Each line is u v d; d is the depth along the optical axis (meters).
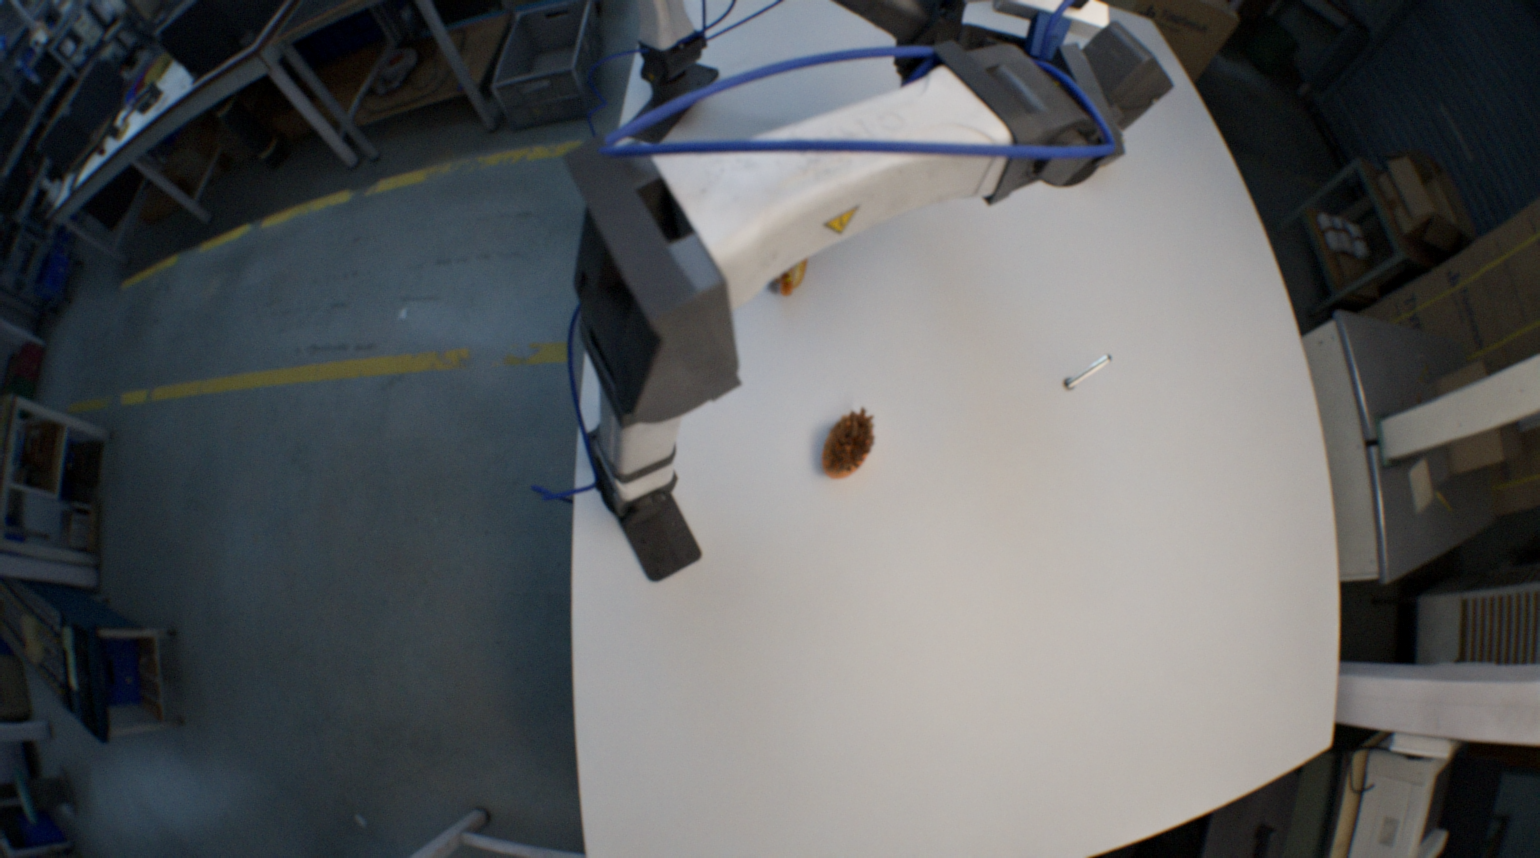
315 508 1.393
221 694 1.193
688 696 0.577
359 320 1.558
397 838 1.134
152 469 1.397
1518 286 0.530
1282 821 0.612
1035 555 0.620
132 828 0.878
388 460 1.438
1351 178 1.856
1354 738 0.611
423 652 1.300
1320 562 0.608
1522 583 0.544
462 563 1.370
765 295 0.699
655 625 0.597
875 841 0.532
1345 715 0.537
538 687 1.293
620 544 0.619
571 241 1.621
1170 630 0.592
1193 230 0.754
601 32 1.823
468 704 1.270
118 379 1.507
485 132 1.759
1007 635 0.596
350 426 1.463
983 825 0.534
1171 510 0.633
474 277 1.592
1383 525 0.656
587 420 0.656
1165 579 0.609
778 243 0.229
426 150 1.748
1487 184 0.851
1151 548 0.620
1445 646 0.857
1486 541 1.076
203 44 0.848
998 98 0.229
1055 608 0.603
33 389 1.475
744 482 0.639
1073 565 0.616
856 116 0.228
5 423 0.660
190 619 1.254
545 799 1.210
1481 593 0.727
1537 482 0.490
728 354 0.265
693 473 0.641
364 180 1.723
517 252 1.613
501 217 1.650
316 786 1.150
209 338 1.552
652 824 0.535
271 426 1.458
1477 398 0.423
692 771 0.554
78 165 0.993
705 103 0.788
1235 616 0.593
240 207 1.734
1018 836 0.528
